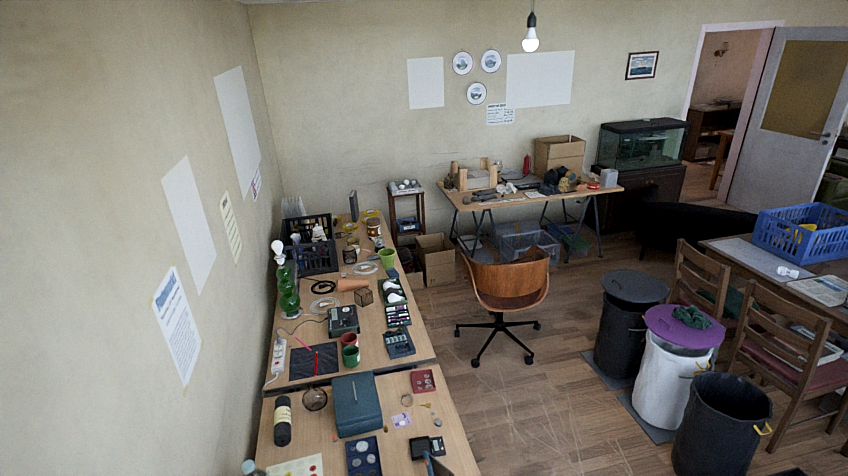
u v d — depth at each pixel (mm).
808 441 2439
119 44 1122
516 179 4250
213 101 1998
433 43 3926
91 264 859
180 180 1415
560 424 2619
